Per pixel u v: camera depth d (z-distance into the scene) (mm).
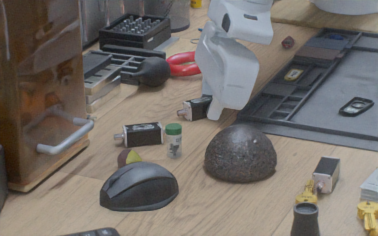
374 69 1614
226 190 1239
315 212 1102
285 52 1709
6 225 1171
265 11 1377
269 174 1278
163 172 1216
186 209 1196
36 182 1253
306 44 1691
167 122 1441
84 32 1603
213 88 1399
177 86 1573
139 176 1198
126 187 1191
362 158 1315
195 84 1579
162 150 1353
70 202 1220
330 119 1430
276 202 1207
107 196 1199
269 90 1523
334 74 1597
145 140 1363
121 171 1213
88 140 1364
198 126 1425
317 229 1113
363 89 1534
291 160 1314
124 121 1448
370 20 1831
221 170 1254
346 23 1818
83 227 1162
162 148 1359
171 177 1222
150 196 1200
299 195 1185
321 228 1146
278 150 1344
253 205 1201
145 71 1535
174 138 1315
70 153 1324
